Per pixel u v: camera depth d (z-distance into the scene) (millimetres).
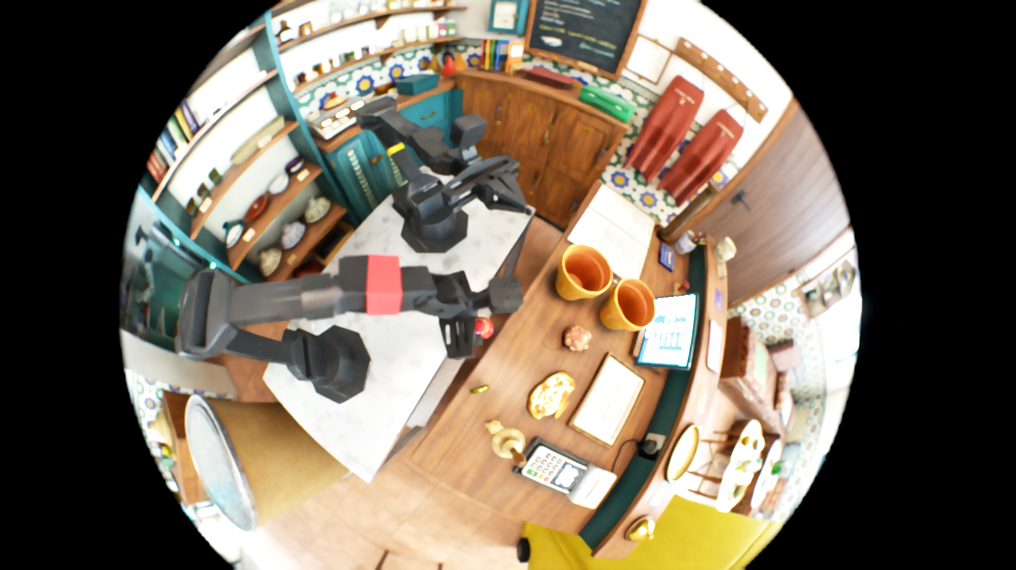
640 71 549
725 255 548
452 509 960
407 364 520
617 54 529
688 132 676
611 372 550
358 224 1230
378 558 709
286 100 365
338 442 429
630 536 262
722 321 503
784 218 444
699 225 1091
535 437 492
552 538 578
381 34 509
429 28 611
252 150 407
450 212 580
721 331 484
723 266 554
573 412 524
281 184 657
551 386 518
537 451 453
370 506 899
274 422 556
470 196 334
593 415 509
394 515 898
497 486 446
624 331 609
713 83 294
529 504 429
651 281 679
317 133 638
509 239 660
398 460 1048
